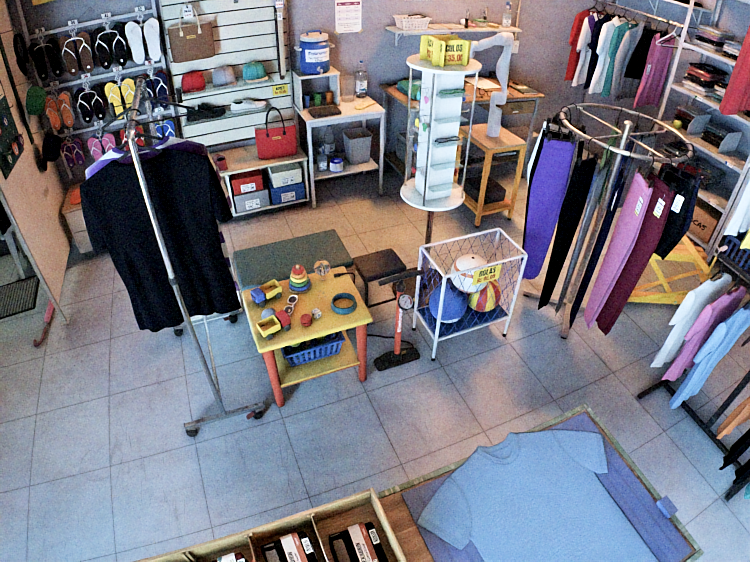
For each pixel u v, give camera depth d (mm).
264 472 2012
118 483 1895
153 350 2527
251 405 2177
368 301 2906
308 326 2067
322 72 3239
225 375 2424
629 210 2069
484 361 2561
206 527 1788
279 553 1047
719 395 2361
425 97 2121
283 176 3488
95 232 1401
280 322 2004
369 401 2341
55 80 2639
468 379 2464
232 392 2343
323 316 2118
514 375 2488
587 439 1377
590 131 4736
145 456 2018
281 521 1093
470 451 2133
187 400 2285
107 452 2010
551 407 2327
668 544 1102
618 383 2445
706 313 1883
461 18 3601
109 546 1665
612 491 1241
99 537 1687
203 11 2799
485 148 3165
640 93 3496
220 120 3347
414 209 3743
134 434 2103
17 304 2742
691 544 1100
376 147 4091
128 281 1566
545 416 2285
